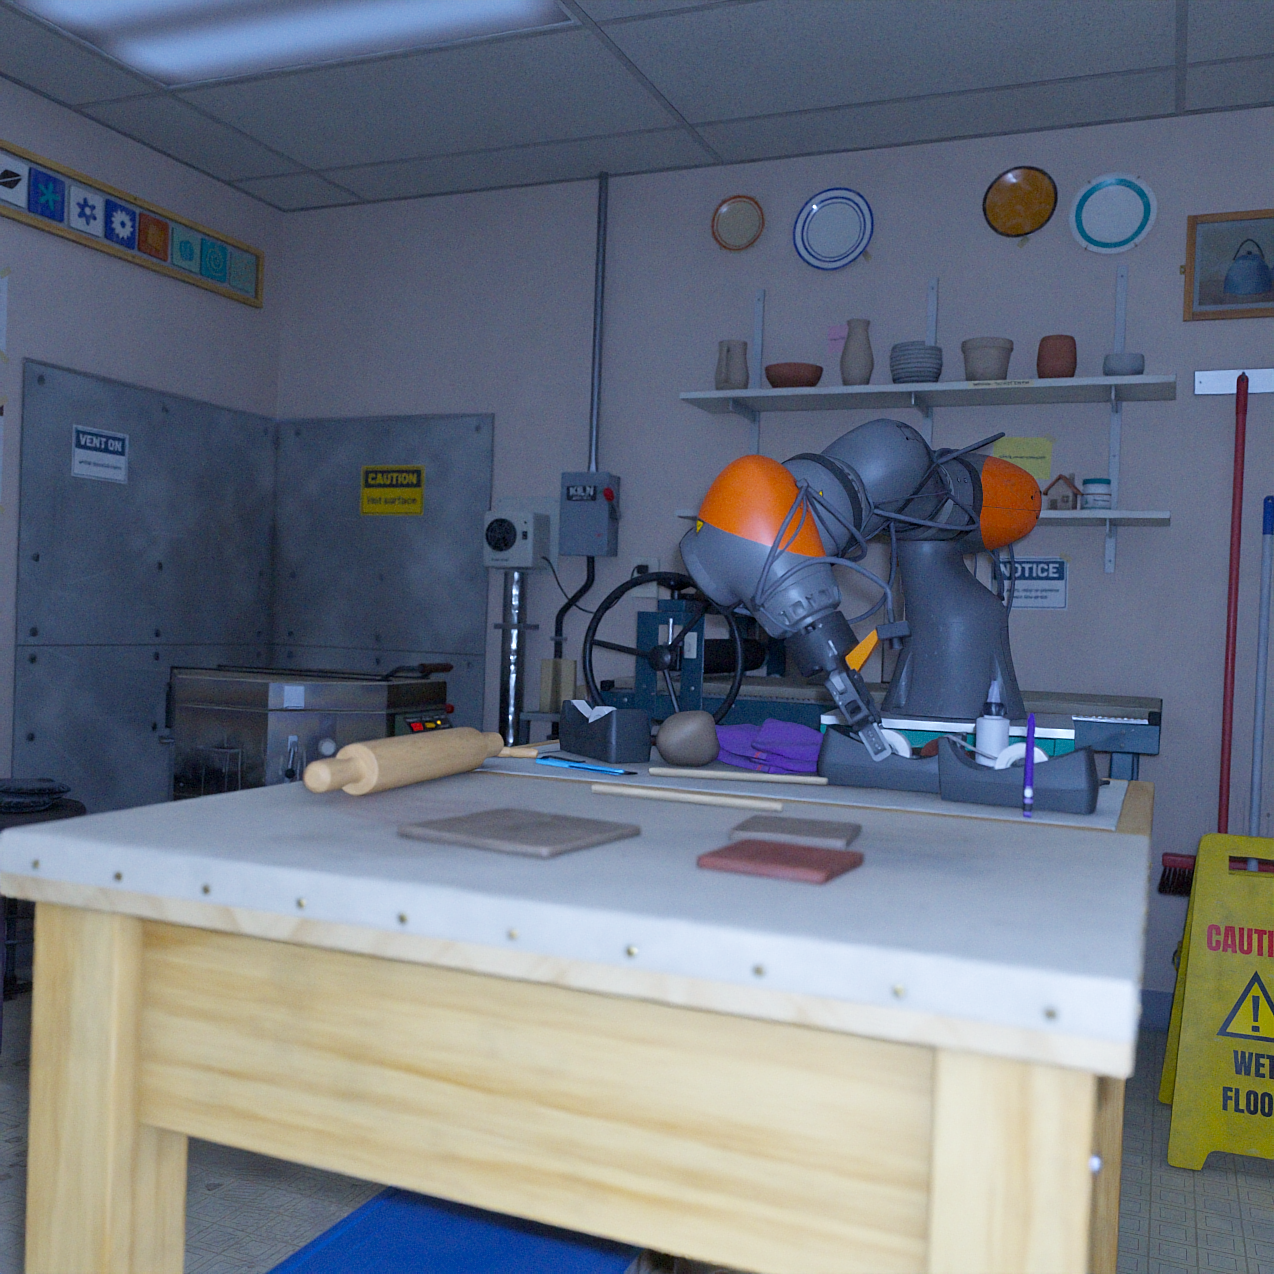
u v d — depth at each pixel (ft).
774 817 3.629
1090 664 10.841
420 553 13.332
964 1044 2.253
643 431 12.424
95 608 11.761
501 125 11.339
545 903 2.580
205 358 13.036
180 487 12.702
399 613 13.432
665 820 3.680
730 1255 2.572
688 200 12.243
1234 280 10.388
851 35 9.380
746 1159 2.559
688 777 4.698
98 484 11.733
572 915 2.544
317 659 13.833
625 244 12.497
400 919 2.691
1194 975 8.121
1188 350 10.546
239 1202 6.961
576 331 12.702
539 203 12.860
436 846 3.146
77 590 11.559
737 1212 2.566
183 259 12.601
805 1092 2.512
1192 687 10.535
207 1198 6.994
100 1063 3.104
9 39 9.964
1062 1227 2.246
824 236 11.692
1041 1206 2.259
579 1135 2.702
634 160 12.079
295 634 13.947
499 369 13.037
